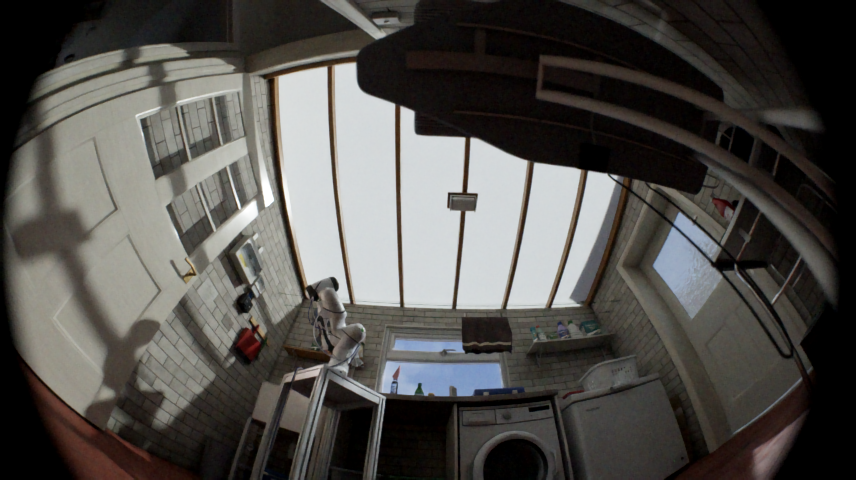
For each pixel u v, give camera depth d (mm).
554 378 1934
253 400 1587
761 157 253
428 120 502
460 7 354
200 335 1155
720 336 913
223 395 1252
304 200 2275
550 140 479
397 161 2019
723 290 957
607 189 2064
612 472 767
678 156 438
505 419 1211
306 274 2674
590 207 2165
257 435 1378
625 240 2058
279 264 2218
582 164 433
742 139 318
